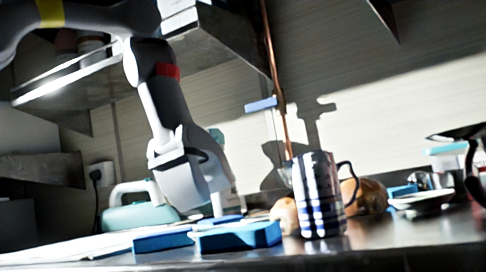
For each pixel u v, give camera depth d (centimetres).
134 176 155.4
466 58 99.3
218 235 61.7
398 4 107.6
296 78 122.2
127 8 73.2
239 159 131.9
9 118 159.9
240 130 131.8
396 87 107.7
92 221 167.2
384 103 109.2
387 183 106.2
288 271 49.5
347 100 114.3
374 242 49.0
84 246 99.6
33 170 153.1
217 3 118.8
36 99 139.0
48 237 182.3
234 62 133.3
